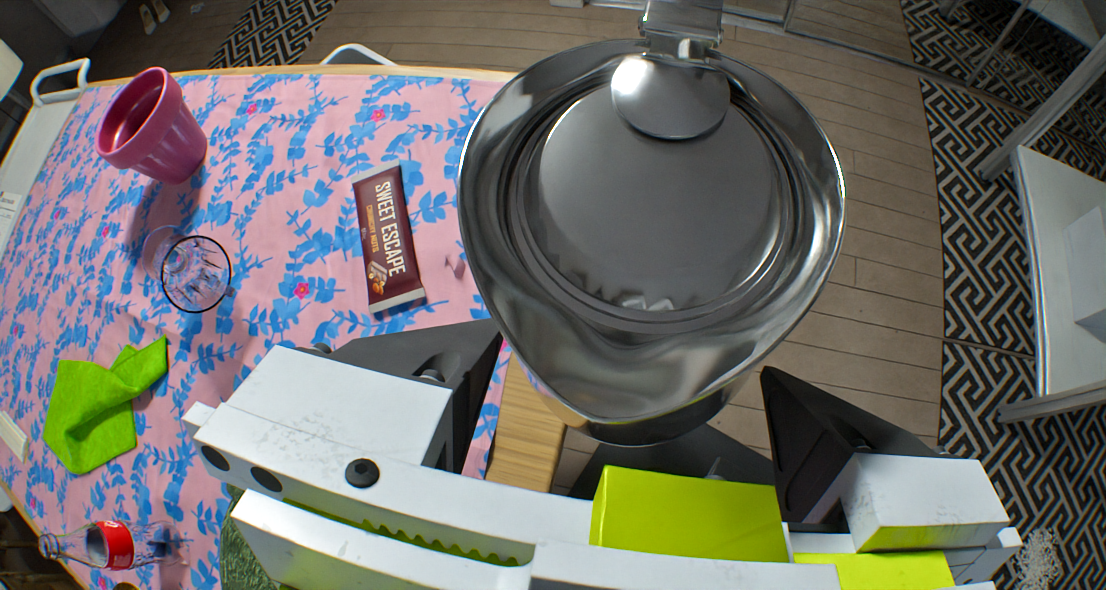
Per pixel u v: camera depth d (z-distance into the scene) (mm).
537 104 110
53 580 876
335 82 574
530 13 1614
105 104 665
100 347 477
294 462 73
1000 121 1313
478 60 1555
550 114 115
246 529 63
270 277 483
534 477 399
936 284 1160
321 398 88
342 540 64
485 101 534
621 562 58
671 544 61
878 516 79
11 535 1099
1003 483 946
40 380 478
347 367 96
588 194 103
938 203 1237
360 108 552
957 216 1213
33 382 479
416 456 81
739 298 97
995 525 76
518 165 112
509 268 91
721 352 79
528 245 104
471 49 1577
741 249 96
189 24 1950
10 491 421
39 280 543
